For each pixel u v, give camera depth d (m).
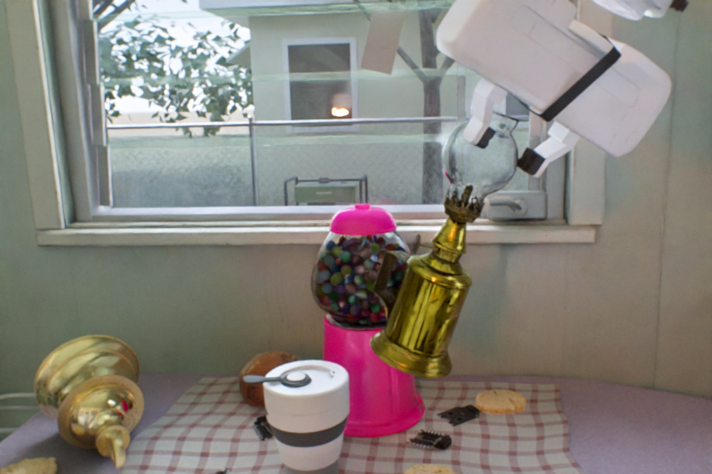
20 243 1.066
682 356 0.999
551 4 0.449
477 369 1.036
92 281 1.068
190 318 1.065
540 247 0.985
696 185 0.944
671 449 0.761
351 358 0.804
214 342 1.070
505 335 1.019
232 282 1.045
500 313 1.013
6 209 1.055
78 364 0.795
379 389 0.807
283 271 1.032
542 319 1.008
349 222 0.789
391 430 0.808
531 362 1.025
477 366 1.035
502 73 0.464
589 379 1.021
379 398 0.809
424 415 0.858
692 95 0.919
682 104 0.922
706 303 0.979
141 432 0.834
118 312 1.075
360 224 0.785
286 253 1.026
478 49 0.448
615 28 0.910
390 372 0.813
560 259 0.986
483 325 1.019
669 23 0.902
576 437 0.794
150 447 0.795
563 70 0.479
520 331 1.016
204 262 1.042
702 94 0.917
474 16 0.436
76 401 0.754
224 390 0.951
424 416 0.856
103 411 0.752
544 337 1.014
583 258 0.982
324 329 0.838
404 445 0.784
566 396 0.905
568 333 1.009
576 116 0.504
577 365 1.018
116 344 0.840
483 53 0.451
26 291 1.083
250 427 0.839
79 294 1.075
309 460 0.683
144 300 1.066
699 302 0.979
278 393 0.663
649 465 0.729
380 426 0.806
